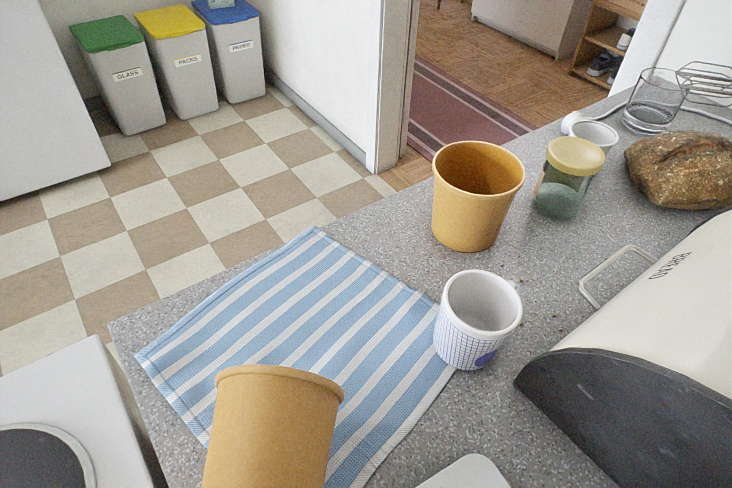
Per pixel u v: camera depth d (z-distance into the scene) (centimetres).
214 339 54.8
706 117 91.8
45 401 49.1
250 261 63.4
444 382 51.7
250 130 247.1
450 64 304.8
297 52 241.2
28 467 43.9
